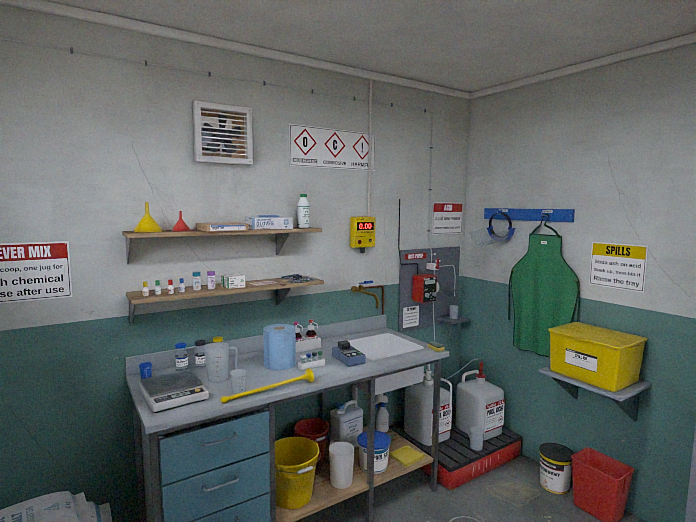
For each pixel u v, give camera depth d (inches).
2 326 74.37
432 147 123.33
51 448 80.23
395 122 115.83
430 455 111.17
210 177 90.86
